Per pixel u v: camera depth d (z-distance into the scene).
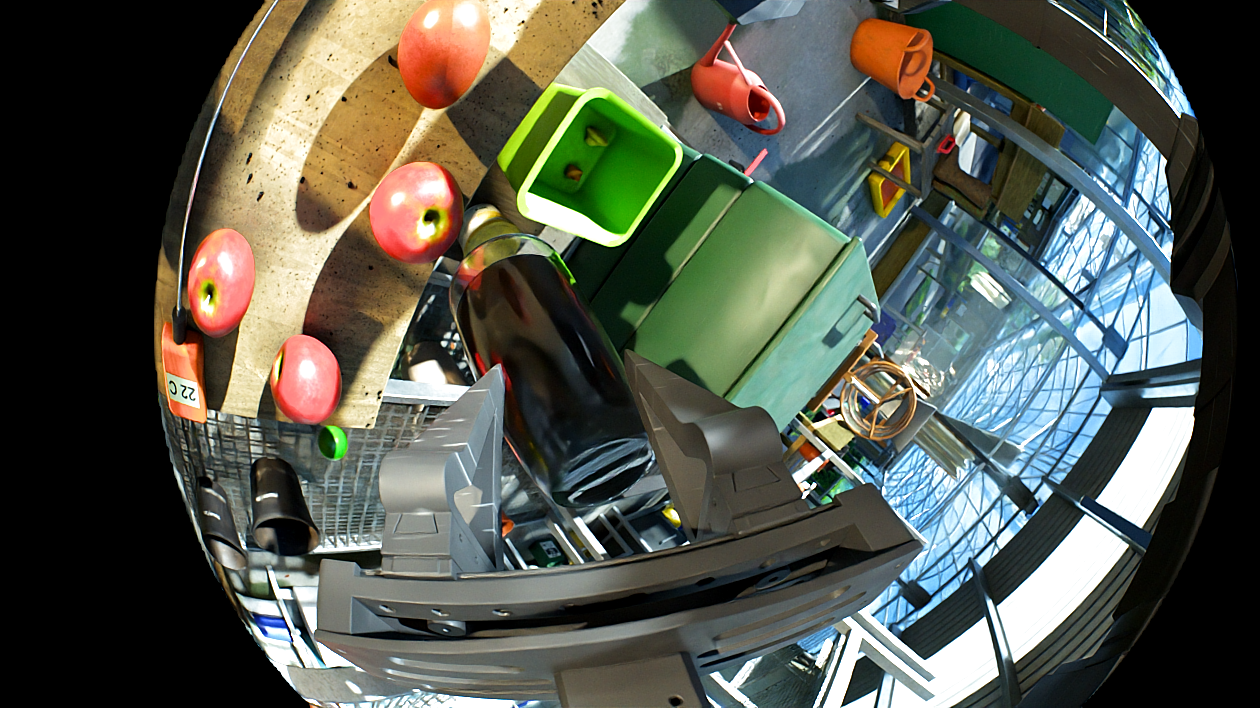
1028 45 1.080
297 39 0.098
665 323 0.671
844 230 2.914
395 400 0.459
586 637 0.051
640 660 0.062
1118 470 1.830
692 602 0.091
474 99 0.232
